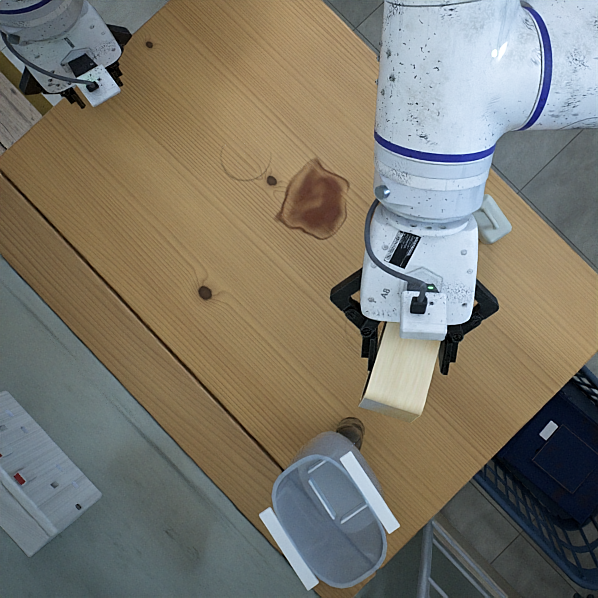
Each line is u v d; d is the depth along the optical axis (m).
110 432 0.806
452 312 0.578
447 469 0.901
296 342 0.915
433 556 1.378
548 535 1.456
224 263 0.924
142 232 0.928
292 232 0.928
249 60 0.948
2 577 0.530
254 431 0.906
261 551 0.866
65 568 0.588
